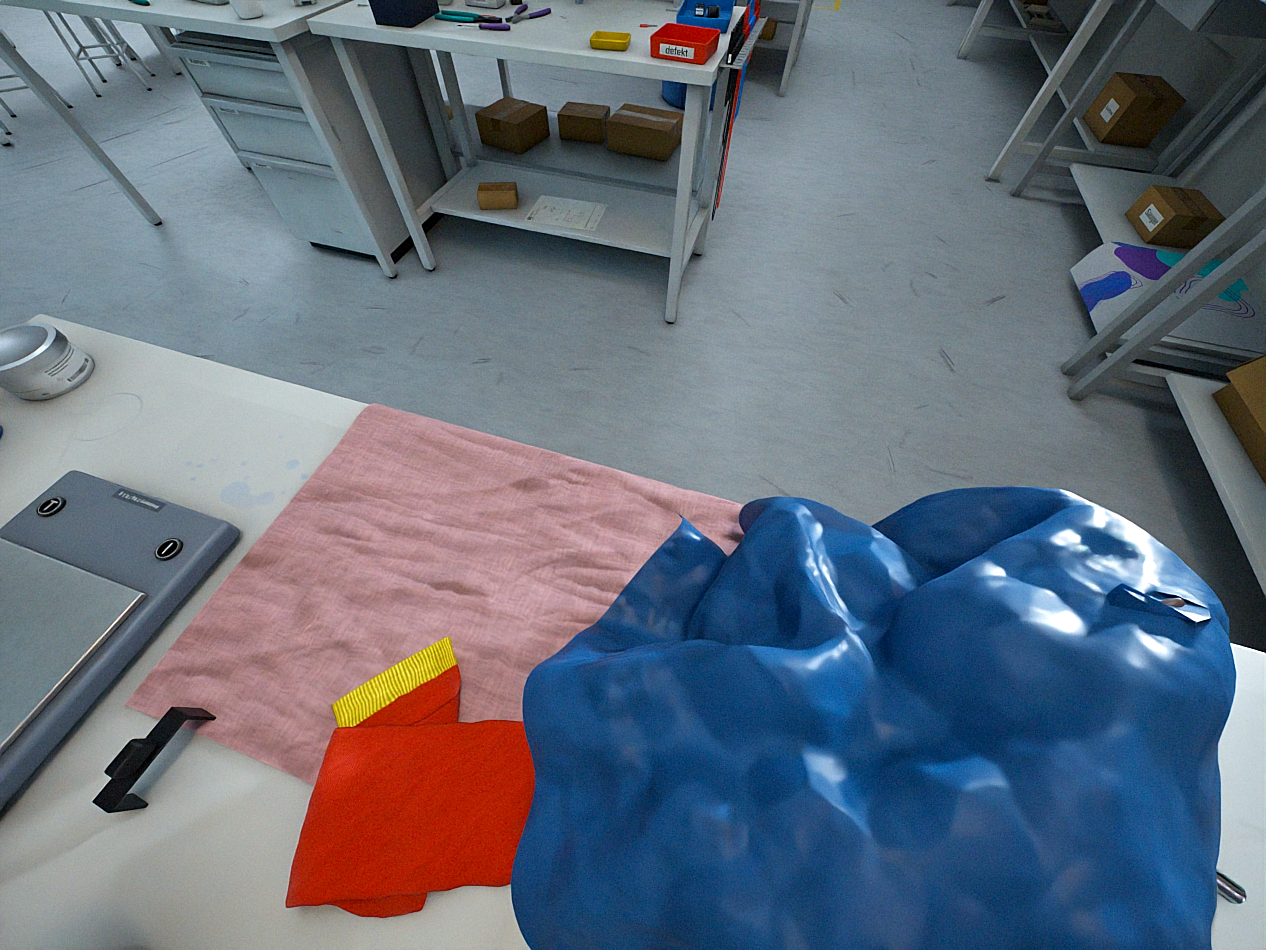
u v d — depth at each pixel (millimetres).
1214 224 1731
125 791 218
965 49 3523
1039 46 3195
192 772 239
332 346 1704
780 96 3099
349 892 206
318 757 242
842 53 3603
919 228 2207
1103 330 1538
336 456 348
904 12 4265
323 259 2004
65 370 375
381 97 1707
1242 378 1277
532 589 294
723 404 1572
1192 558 1280
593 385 1612
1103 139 2331
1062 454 1473
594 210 1840
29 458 345
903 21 4105
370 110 1473
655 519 320
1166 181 2125
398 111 1796
